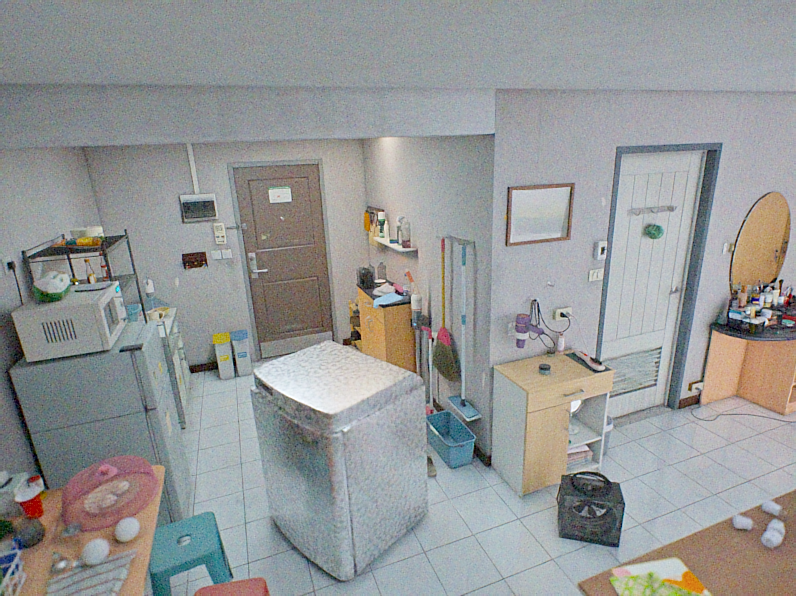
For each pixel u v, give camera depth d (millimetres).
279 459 2306
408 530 2563
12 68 1448
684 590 1321
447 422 3394
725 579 1395
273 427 2261
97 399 2223
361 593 2202
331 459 2011
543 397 2564
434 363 3499
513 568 2299
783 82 2616
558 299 2891
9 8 932
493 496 2791
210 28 1126
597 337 3103
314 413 2027
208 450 3372
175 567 1871
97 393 2215
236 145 4239
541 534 2496
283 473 2313
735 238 3329
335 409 2005
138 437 2343
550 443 2687
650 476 2901
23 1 898
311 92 2050
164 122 1883
